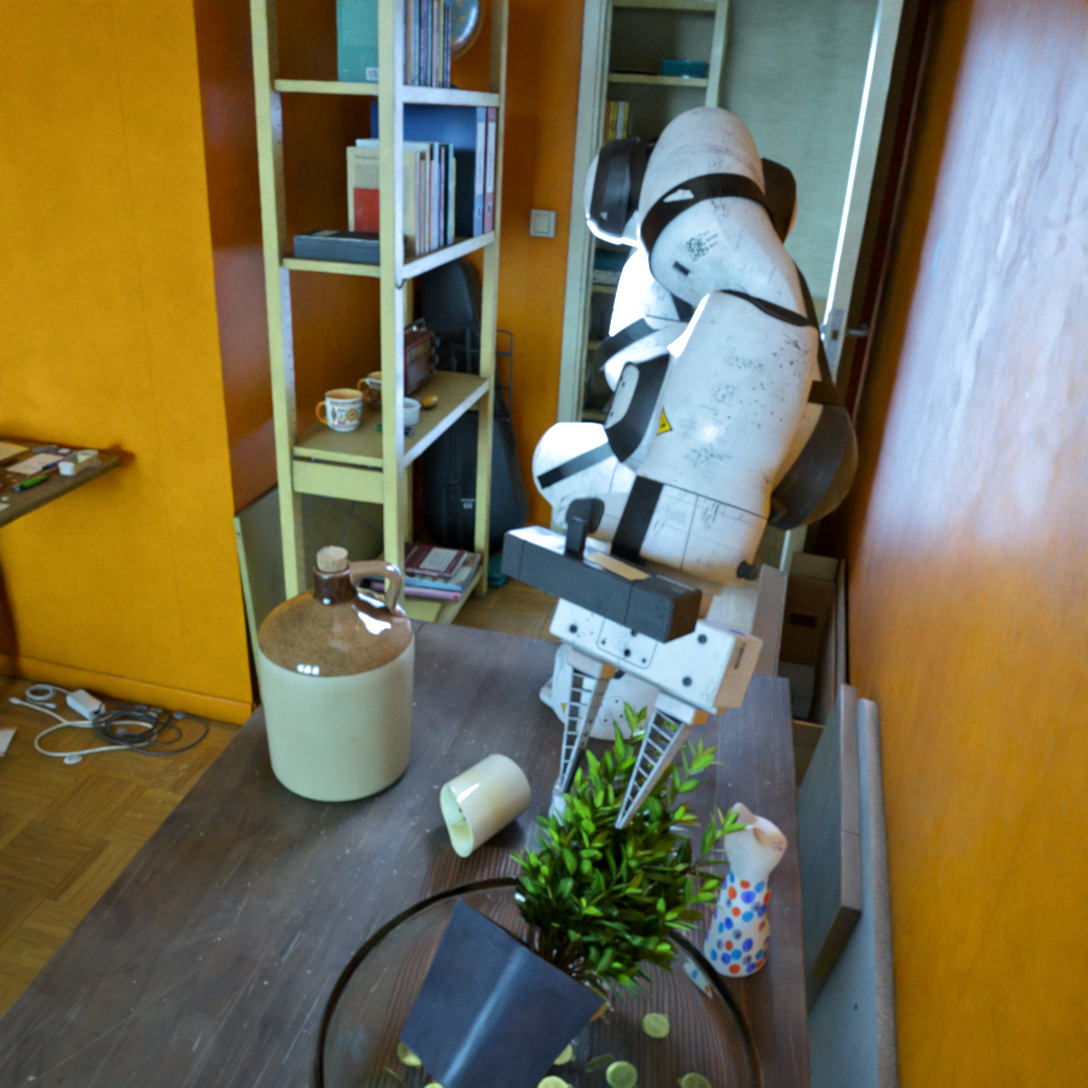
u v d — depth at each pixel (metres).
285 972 0.851
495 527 3.273
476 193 2.389
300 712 1.003
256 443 2.199
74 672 2.470
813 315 0.739
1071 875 0.537
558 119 2.898
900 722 1.198
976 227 1.253
